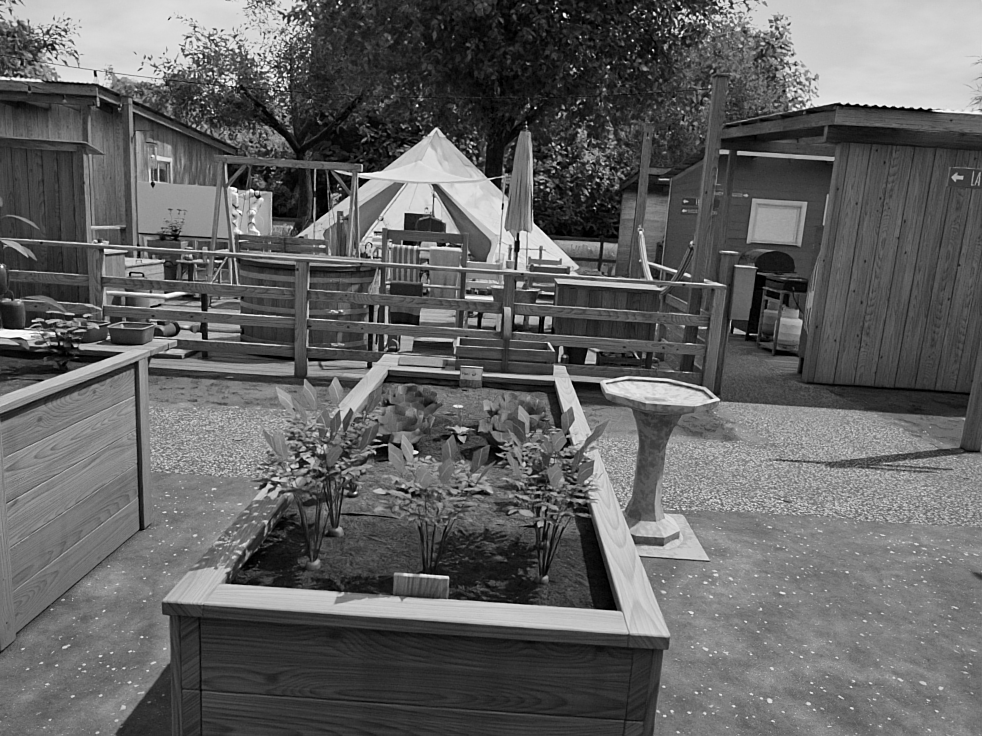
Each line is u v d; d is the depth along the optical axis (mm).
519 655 1150
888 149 6424
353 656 1157
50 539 2380
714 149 5550
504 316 2930
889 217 6537
